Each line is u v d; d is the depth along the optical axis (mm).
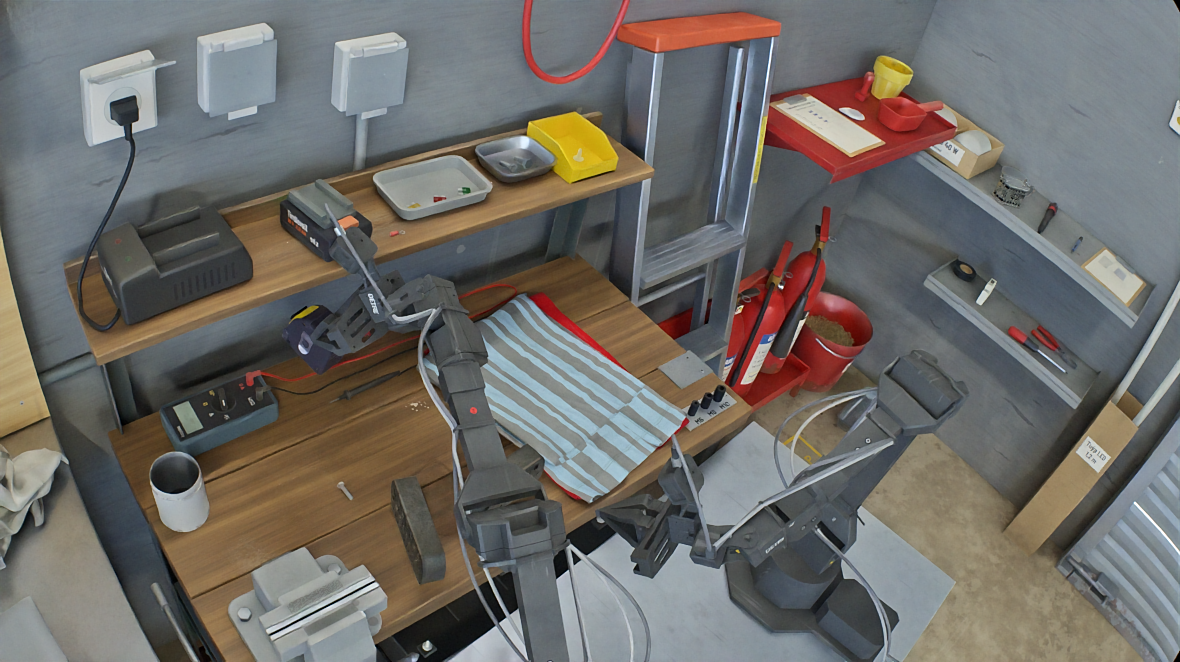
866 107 1991
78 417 1131
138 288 896
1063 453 2328
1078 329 2179
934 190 2416
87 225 961
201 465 1118
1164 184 1816
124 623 862
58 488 966
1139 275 1960
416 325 1047
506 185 1298
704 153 1876
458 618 1512
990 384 2474
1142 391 2052
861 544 1375
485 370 1352
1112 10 1750
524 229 1615
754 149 1704
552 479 1237
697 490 987
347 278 1373
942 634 2101
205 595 975
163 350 1185
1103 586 2172
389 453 1214
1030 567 2336
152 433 1134
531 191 1299
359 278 1353
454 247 1510
